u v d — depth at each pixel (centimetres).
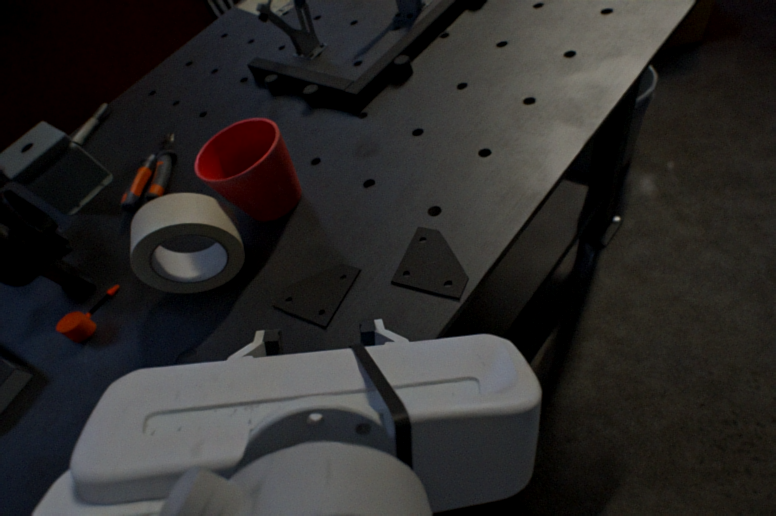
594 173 115.5
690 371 107.9
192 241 58.0
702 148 142.2
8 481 45.3
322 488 12.0
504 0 68.4
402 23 73.6
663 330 115.0
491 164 50.1
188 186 65.3
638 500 96.9
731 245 122.1
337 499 11.7
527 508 102.1
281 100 71.1
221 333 48.0
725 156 138.1
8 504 43.8
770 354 104.9
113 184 72.1
